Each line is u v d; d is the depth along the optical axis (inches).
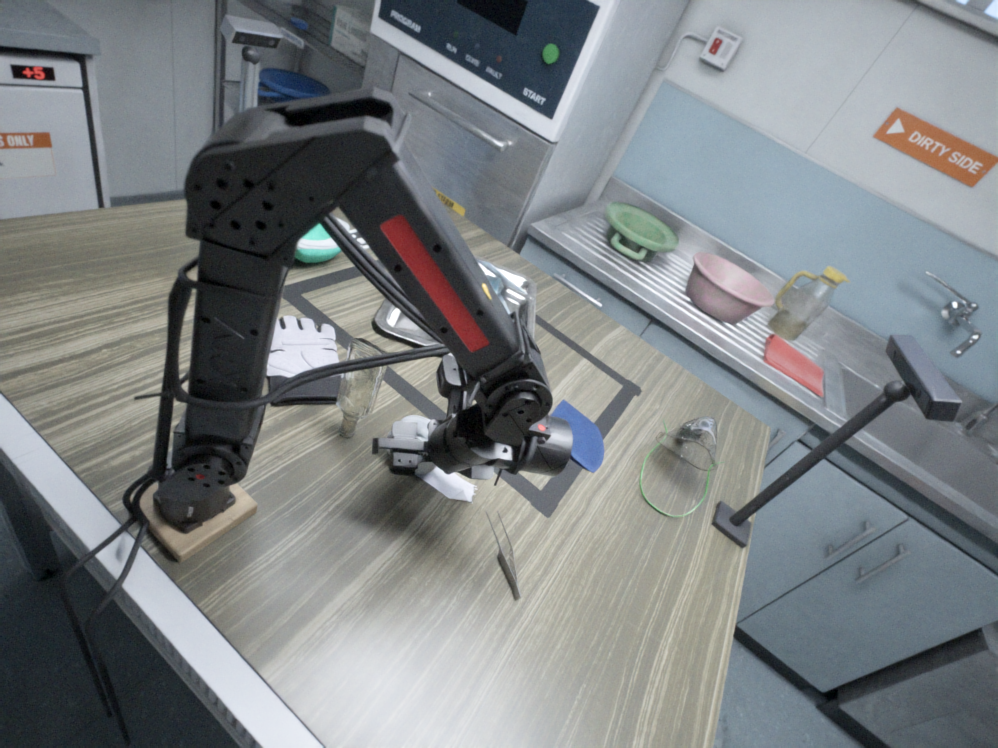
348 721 17.16
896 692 57.05
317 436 25.23
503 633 21.48
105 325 25.25
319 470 23.86
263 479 22.44
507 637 21.42
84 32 48.69
